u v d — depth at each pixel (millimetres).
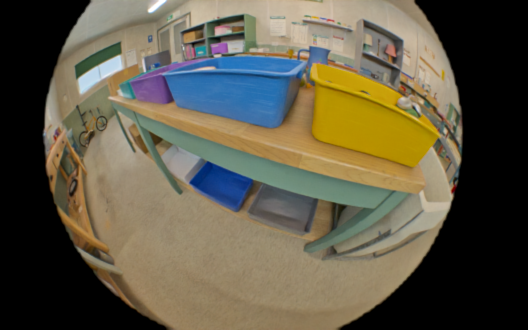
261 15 1922
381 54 1303
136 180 1056
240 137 251
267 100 224
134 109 464
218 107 286
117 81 737
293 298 343
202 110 317
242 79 217
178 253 594
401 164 159
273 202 791
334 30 1564
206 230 787
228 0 1867
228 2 1901
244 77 213
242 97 242
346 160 191
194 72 240
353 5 1032
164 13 2231
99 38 1019
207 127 277
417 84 926
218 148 335
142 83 373
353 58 1686
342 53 1746
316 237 571
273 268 564
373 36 1201
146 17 1885
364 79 305
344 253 379
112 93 837
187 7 2171
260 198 818
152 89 367
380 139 163
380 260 331
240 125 276
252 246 707
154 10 1714
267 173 309
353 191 228
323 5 1338
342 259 465
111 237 436
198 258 597
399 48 869
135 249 482
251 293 407
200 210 918
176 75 277
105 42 1334
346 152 206
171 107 370
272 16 1865
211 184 900
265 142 235
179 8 2226
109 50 1629
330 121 195
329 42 1751
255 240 744
